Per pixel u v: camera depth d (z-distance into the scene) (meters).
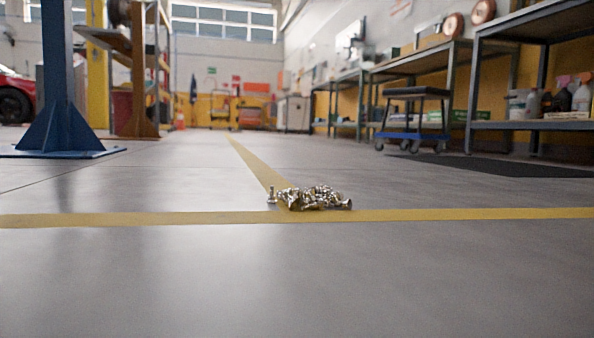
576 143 2.268
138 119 2.835
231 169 1.111
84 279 0.304
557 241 0.470
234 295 0.285
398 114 3.593
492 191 0.873
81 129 1.451
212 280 0.311
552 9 1.786
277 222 0.509
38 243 0.388
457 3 3.414
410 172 1.222
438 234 0.481
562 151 2.359
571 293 0.313
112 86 3.788
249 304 0.272
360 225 0.511
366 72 4.015
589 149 2.188
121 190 0.704
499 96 2.892
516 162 1.822
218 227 0.474
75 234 0.423
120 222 0.479
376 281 0.322
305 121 8.347
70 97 1.426
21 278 0.301
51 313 0.249
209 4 11.750
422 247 0.423
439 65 3.477
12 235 0.411
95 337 0.223
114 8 2.626
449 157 2.012
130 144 2.169
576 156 2.267
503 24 2.092
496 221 0.567
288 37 11.614
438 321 0.258
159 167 1.093
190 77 11.816
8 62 10.697
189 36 11.629
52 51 1.364
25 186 0.708
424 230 0.498
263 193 0.729
